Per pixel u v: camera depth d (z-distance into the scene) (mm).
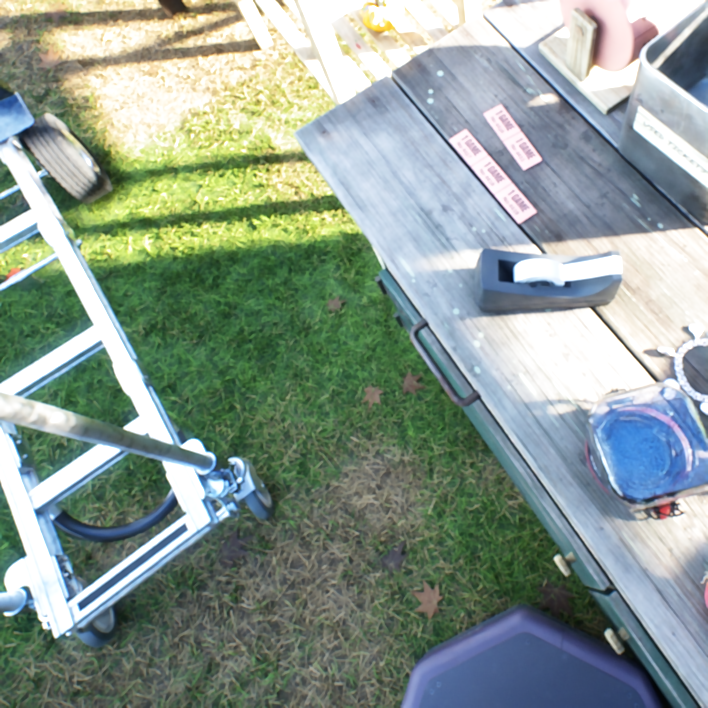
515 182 853
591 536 677
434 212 851
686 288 768
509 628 1224
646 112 743
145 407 1460
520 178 855
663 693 1170
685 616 643
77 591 1365
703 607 644
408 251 833
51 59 2286
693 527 670
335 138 918
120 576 1333
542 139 874
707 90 866
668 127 729
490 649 1214
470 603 1470
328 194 1939
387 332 1743
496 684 1194
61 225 1689
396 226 849
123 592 1349
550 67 919
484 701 1187
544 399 736
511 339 769
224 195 1985
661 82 691
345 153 906
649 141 775
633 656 1295
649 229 803
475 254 819
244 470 1506
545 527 1383
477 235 829
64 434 966
